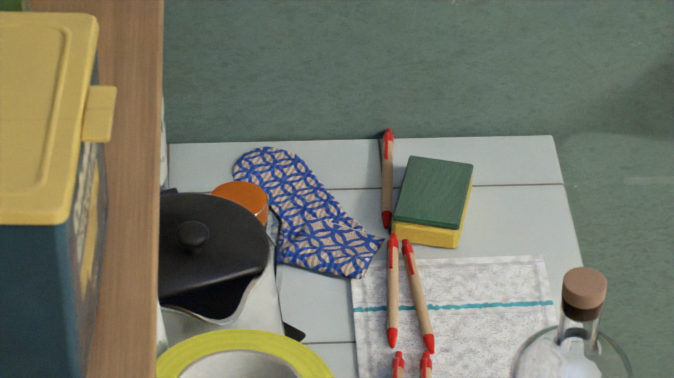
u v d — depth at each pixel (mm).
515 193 1722
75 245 850
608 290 1937
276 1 1679
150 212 1002
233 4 1678
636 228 1883
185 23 1689
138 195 1013
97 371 911
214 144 1768
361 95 1753
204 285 1302
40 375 871
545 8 1702
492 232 1679
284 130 1775
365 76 1739
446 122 1780
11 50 895
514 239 1672
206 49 1708
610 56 1742
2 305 842
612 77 1758
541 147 1774
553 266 1646
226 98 1746
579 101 1774
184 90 1737
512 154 1765
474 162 1755
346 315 1593
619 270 1919
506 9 1700
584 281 1305
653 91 1772
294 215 1683
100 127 856
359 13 1693
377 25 1703
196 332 1296
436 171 1695
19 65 886
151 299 952
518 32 1718
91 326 916
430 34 1713
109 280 961
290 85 1741
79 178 863
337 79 1740
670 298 1949
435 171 1695
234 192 1532
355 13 1693
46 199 812
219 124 1765
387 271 1619
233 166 1743
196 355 1129
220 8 1680
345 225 1677
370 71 1736
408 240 1651
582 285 1302
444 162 1705
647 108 1785
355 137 1785
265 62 1722
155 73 1098
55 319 848
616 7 1706
